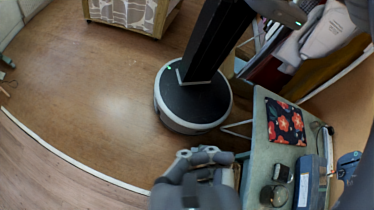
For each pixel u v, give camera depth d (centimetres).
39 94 90.7
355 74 52.0
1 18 56.0
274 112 53.7
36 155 72.0
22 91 83.7
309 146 54.5
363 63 45.8
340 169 28.7
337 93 65.0
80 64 115.5
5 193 40.4
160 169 101.7
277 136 49.5
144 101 120.4
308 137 56.6
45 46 109.1
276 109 54.6
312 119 63.2
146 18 125.0
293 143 50.5
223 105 108.6
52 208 60.5
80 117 98.2
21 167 61.0
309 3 53.8
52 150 79.5
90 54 122.9
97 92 110.8
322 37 48.2
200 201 12.4
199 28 70.1
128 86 121.6
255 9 37.9
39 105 87.6
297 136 52.9
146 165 100.0
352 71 54.5
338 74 47.3
